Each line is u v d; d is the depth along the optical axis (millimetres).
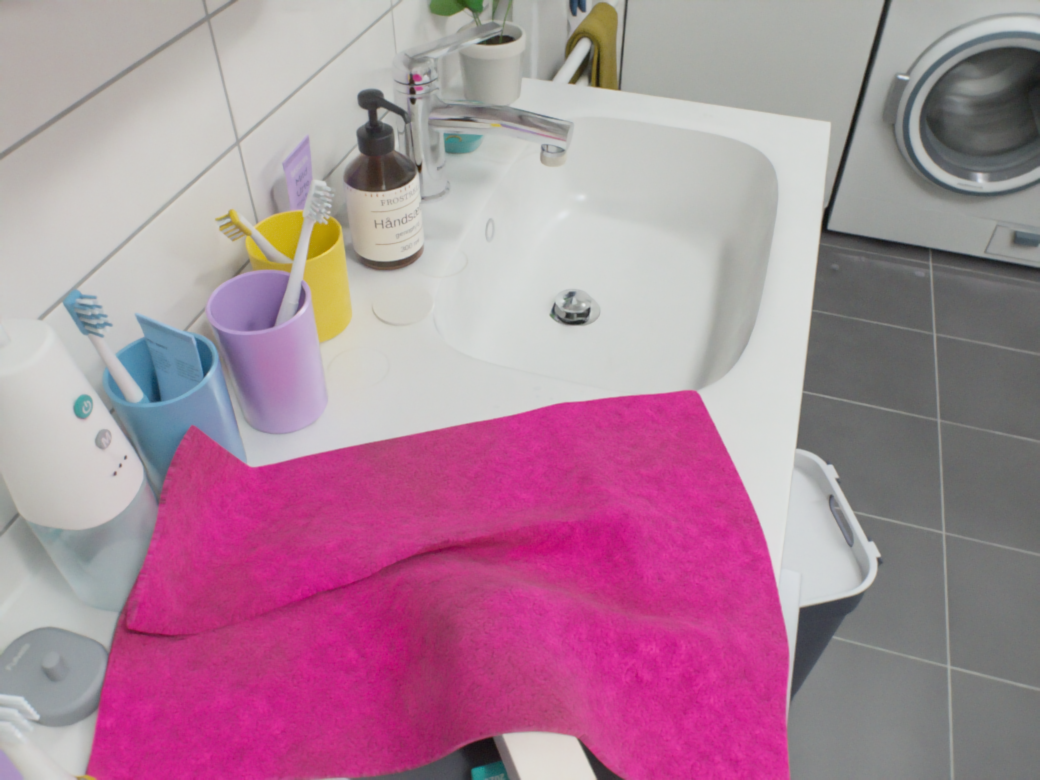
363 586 550
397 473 625
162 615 513
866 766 1319
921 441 1814
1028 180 2048
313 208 600
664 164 1055
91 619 541
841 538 1240
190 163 635
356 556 550
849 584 1173
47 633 513
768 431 663
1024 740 1346
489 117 818
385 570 552
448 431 655
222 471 589
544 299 971
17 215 492
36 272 515
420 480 620
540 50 1478
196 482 566
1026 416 1868
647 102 1065
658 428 659
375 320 757
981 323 2099
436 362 718
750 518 597
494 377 705
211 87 639
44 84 490
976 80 2361
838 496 1244
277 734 482
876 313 2124
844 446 1803
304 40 748
